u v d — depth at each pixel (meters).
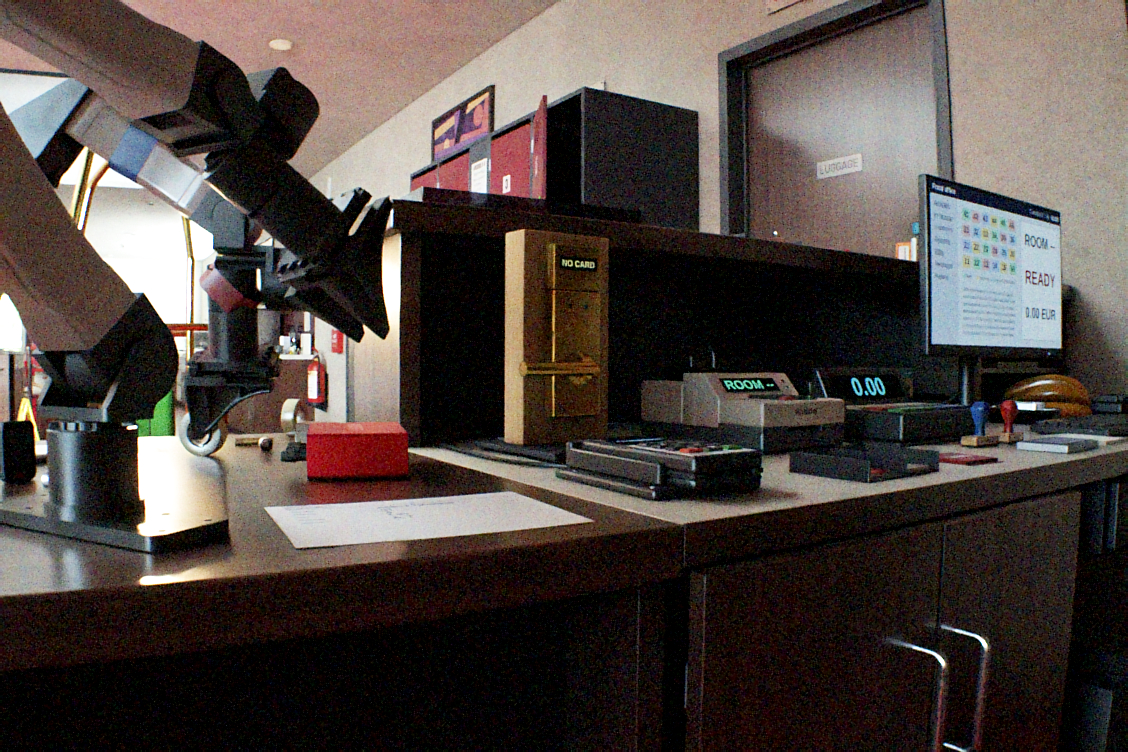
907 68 2.521
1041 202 2.072
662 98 3.460
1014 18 2.100
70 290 0.481
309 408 8.154
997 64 2.158
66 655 0.373
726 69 3.107
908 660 0.708
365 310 0.716
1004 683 0.809
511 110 4.612
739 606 0.590
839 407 1.063
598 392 1.031
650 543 0.568
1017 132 2.121
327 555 0.478
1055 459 0.924
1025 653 0.831
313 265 0.675
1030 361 2.085
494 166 3.580
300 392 8.101
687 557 0.586
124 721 0.492
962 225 1.474
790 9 2.824
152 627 0.397
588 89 2.982
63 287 0.476
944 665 0.682
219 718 0.526
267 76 0.665
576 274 1.007
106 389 0.514
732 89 3.125
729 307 1.624
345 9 4.212
